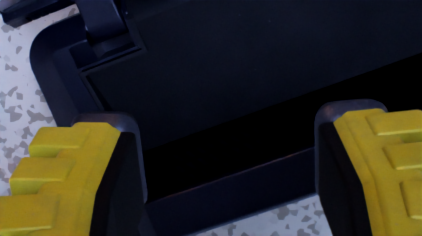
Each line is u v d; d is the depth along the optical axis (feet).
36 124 0.751
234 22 0.649
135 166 0.497
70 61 0.666
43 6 0.666
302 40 0.652
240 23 0.649
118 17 0.657
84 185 0.442
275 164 0.623
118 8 0.661
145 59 0.667
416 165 0.422
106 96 0.683
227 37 0.655
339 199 0.442
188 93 0.678
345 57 0.656
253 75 0.667
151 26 0.655
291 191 0.625
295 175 0.622
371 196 0.408
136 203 0.498
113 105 0.686
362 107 0.483
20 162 0.467
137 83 0.676
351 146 0.452
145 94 0.680
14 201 0.430
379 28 0.645
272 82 0.669
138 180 0.505
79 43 0.662
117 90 0.680
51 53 0.669
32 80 0.743
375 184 0.414
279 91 0.672
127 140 0.488
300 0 0.639
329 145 0.460
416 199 0.394
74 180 0.446
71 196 0.432
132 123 0.503
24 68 0.742
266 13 0.645
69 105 0.676
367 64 0.658
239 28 0.651
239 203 0.633
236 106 0.680
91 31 0.663
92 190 0.441
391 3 0.636
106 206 0.429
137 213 0.501
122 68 0.671
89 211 0.424
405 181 0.409
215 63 0.665
